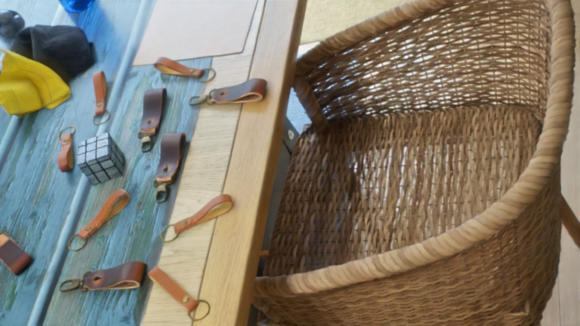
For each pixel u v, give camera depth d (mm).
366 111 2139
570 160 2437
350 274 1584
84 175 1812
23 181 1856
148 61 1970
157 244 1642
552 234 1700
